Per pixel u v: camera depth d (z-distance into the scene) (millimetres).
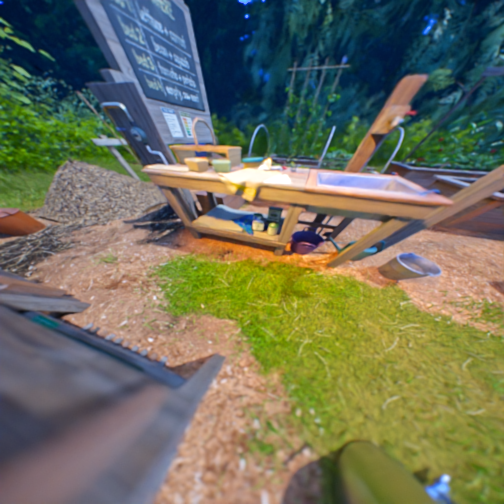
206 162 770
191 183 783
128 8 705
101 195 1716
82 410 220
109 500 141
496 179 636
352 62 5487
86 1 598
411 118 4966
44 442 168
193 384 380
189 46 1028
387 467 418
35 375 255
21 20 4163
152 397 234
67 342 390
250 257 1206
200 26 4343
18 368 258
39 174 2804
